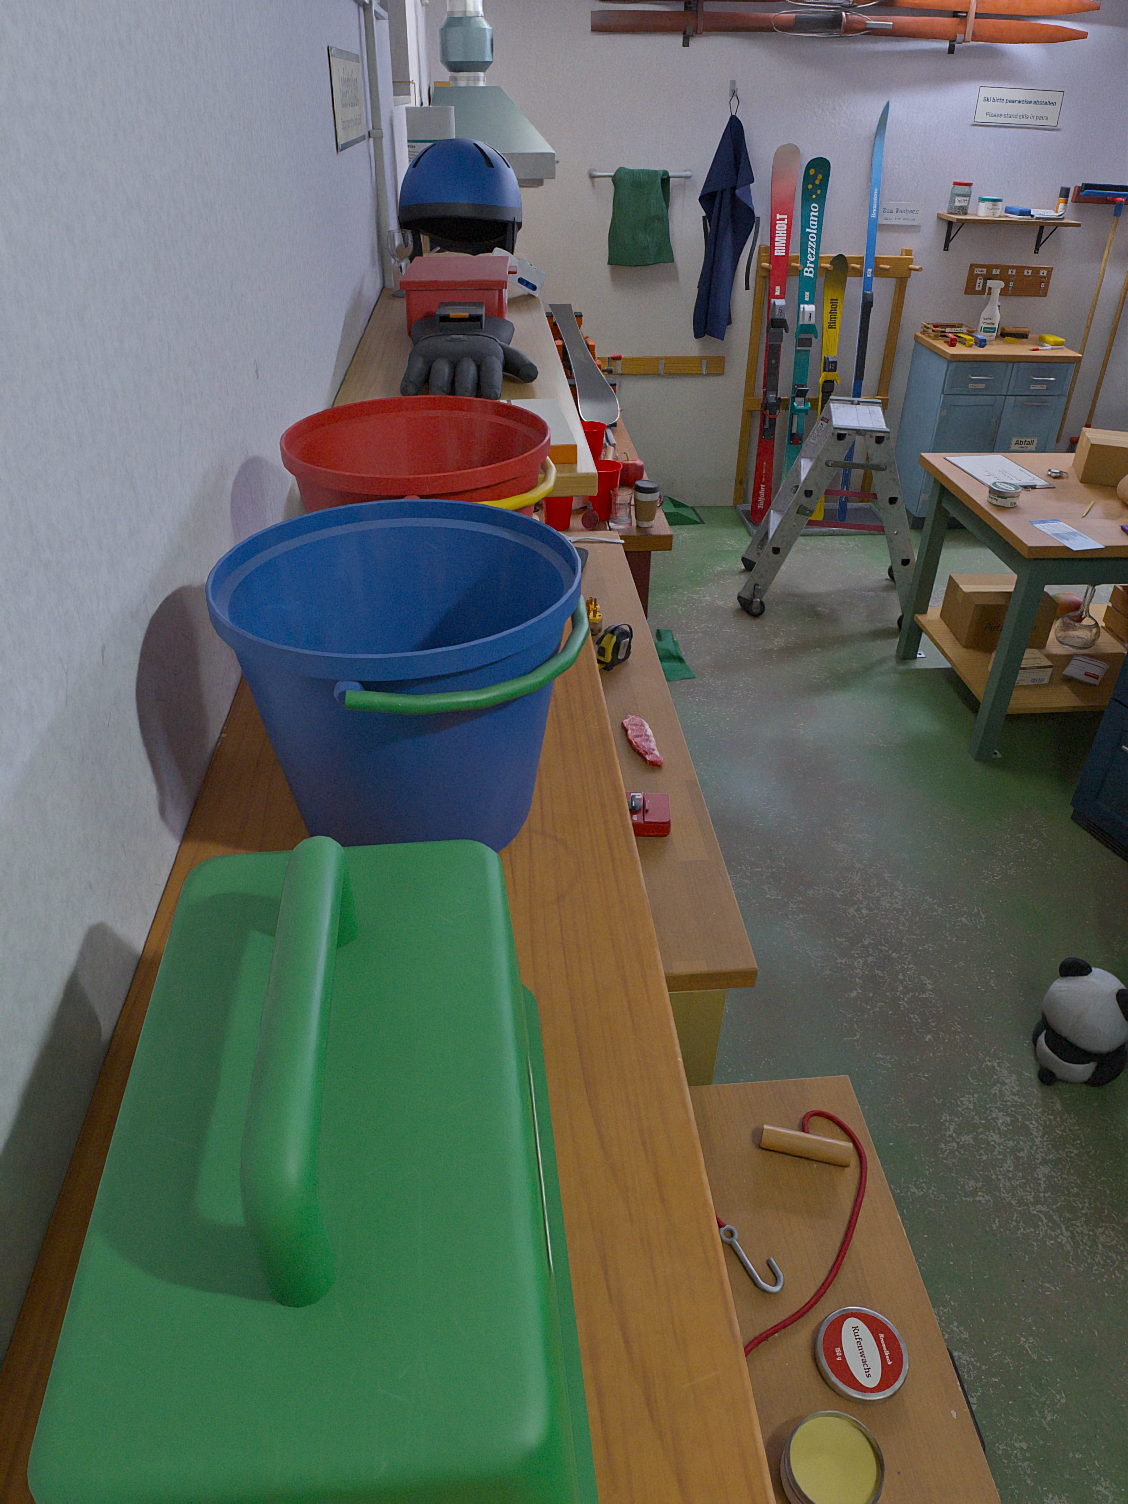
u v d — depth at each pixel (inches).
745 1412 10.87
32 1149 12.47
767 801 115.76
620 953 16.81
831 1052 86.00
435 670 14.77
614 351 175.64
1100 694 121.60
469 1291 8.44
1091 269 172.18
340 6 46.03
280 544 18.85
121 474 16.72
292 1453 7.35
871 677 139.47
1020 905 101.18
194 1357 7.93
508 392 41.79
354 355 47.66
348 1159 9.49
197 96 21.57
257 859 13.14
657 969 16.51
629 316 172.29
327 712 15.52
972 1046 86.35
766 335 170.69
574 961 16.66
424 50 131.29
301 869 10.50
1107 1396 62.07
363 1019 10.93
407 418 26.19
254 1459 7.30
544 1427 7.63
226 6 24.17
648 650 73.09
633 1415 10.86
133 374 17.38
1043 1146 77.92
